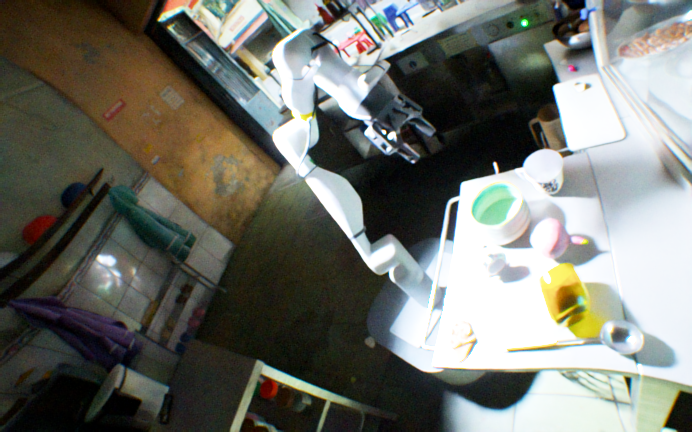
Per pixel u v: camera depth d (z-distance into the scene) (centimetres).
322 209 263.6
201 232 306.4
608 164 53.3
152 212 260.6
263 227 319.8
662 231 39.8
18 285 174.2
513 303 52.1
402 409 113.7
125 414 144.0
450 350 54.5
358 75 56.4
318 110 212.6
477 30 139.4
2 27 198.5
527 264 55.0
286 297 216.8
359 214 88.5
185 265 259.6
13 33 201.2
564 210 55.7
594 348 37.2
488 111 178.5
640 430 60.0
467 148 194.1
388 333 109.4
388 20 501.3
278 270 246.9
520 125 173.8
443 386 110.2
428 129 62.5
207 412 72.4
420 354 95.6
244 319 232.9
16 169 185.5
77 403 183.3
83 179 219.5
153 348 238.1
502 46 140.2
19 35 203.0
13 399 166.8
